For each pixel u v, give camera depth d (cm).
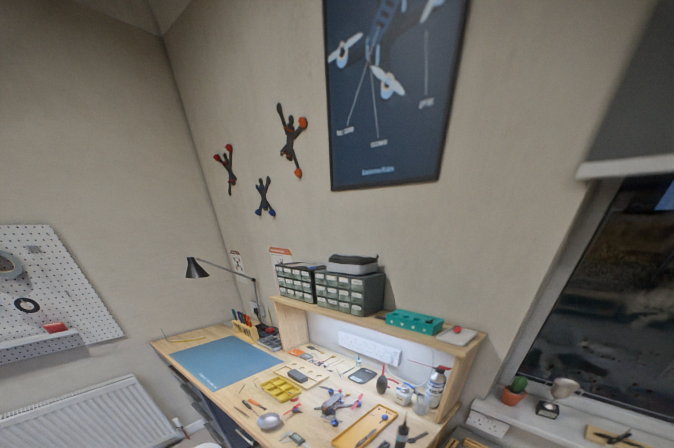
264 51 82.8
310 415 94.6
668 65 39.9
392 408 98.1
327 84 74.4
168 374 171.2
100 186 114.1
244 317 144.9
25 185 99.8
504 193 61.5
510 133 55.8
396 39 60.0
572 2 43.4
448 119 61.3
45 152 100.0
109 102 106.2
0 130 91.3
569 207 55.6
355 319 92.1
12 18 84.5
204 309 170.5
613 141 46.7
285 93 85.2
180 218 140.2
